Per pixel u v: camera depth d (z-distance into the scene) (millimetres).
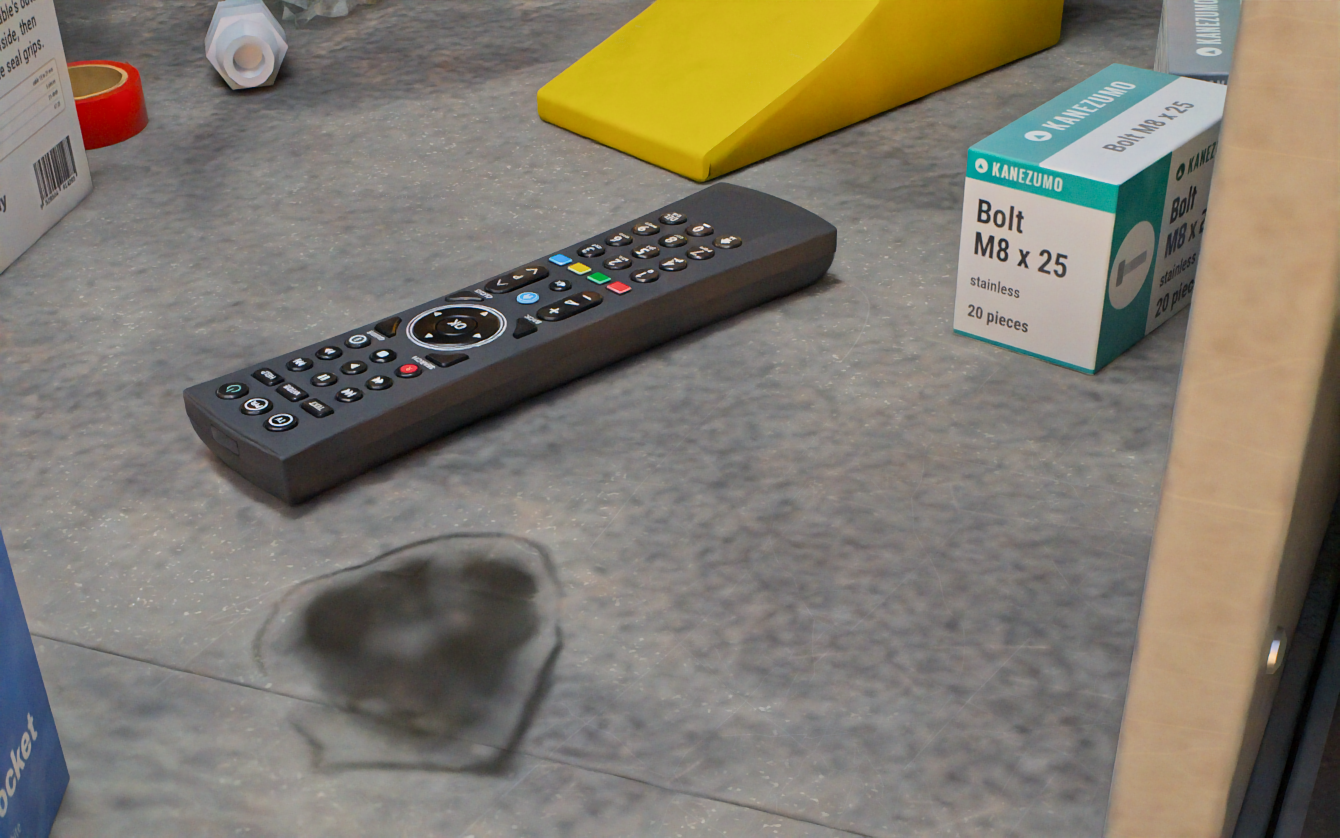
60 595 533
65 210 735
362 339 589
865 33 731
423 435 574
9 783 427
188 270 691
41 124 711
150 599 529
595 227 697
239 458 559
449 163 751
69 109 728
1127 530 523
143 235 717
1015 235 582
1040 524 528
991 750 455
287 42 872
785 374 603
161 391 622
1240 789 364
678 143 719
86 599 531
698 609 508
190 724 484
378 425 559
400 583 525
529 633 503
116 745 479
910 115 758
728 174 725
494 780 459
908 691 475
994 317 602
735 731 467
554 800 452
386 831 447
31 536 558
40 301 679
